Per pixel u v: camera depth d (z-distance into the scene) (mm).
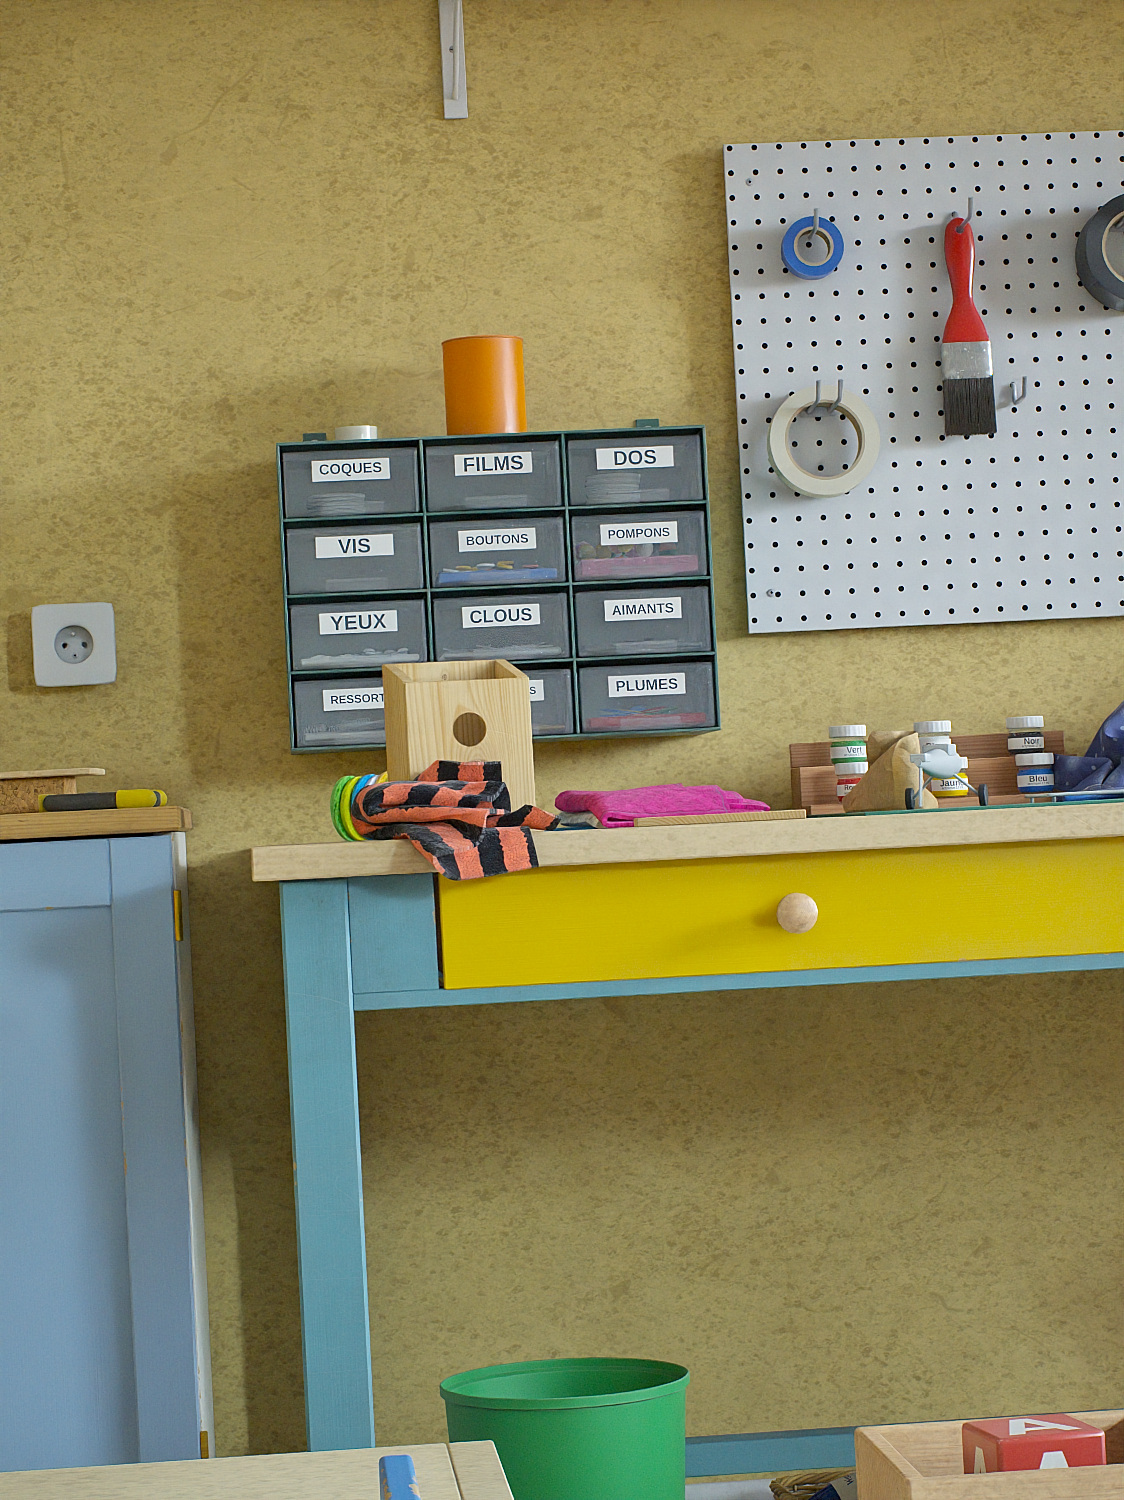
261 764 3517
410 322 3541
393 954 2892
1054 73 3601
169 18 3529
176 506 3517
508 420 3431
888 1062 3561
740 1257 3542
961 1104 3566
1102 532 3569
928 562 3554
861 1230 3553
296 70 3538
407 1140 3519
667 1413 2998
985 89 3595
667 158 3567
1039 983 3575
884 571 3550
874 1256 3553
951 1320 3558
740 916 2914
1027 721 3470
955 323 3537
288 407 3529
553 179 3557
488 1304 3521
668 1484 2999
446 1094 3523
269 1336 3503
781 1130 3550
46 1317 3077
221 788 3513
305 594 3376
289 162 3535
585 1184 3532
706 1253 3539
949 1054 3566
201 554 3518
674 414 3560
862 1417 3548
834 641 3567
